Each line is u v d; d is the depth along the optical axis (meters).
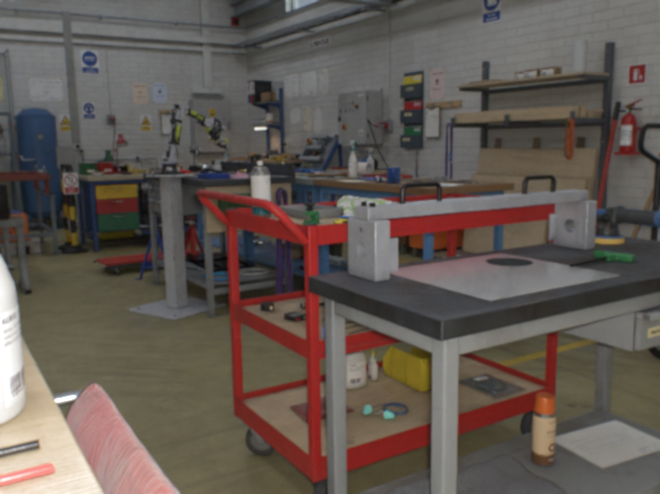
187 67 10.028
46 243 7.633
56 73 9.068
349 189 4.112
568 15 5.313
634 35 4.846
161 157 9.994
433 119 6.768
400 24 7.137
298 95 9.191
